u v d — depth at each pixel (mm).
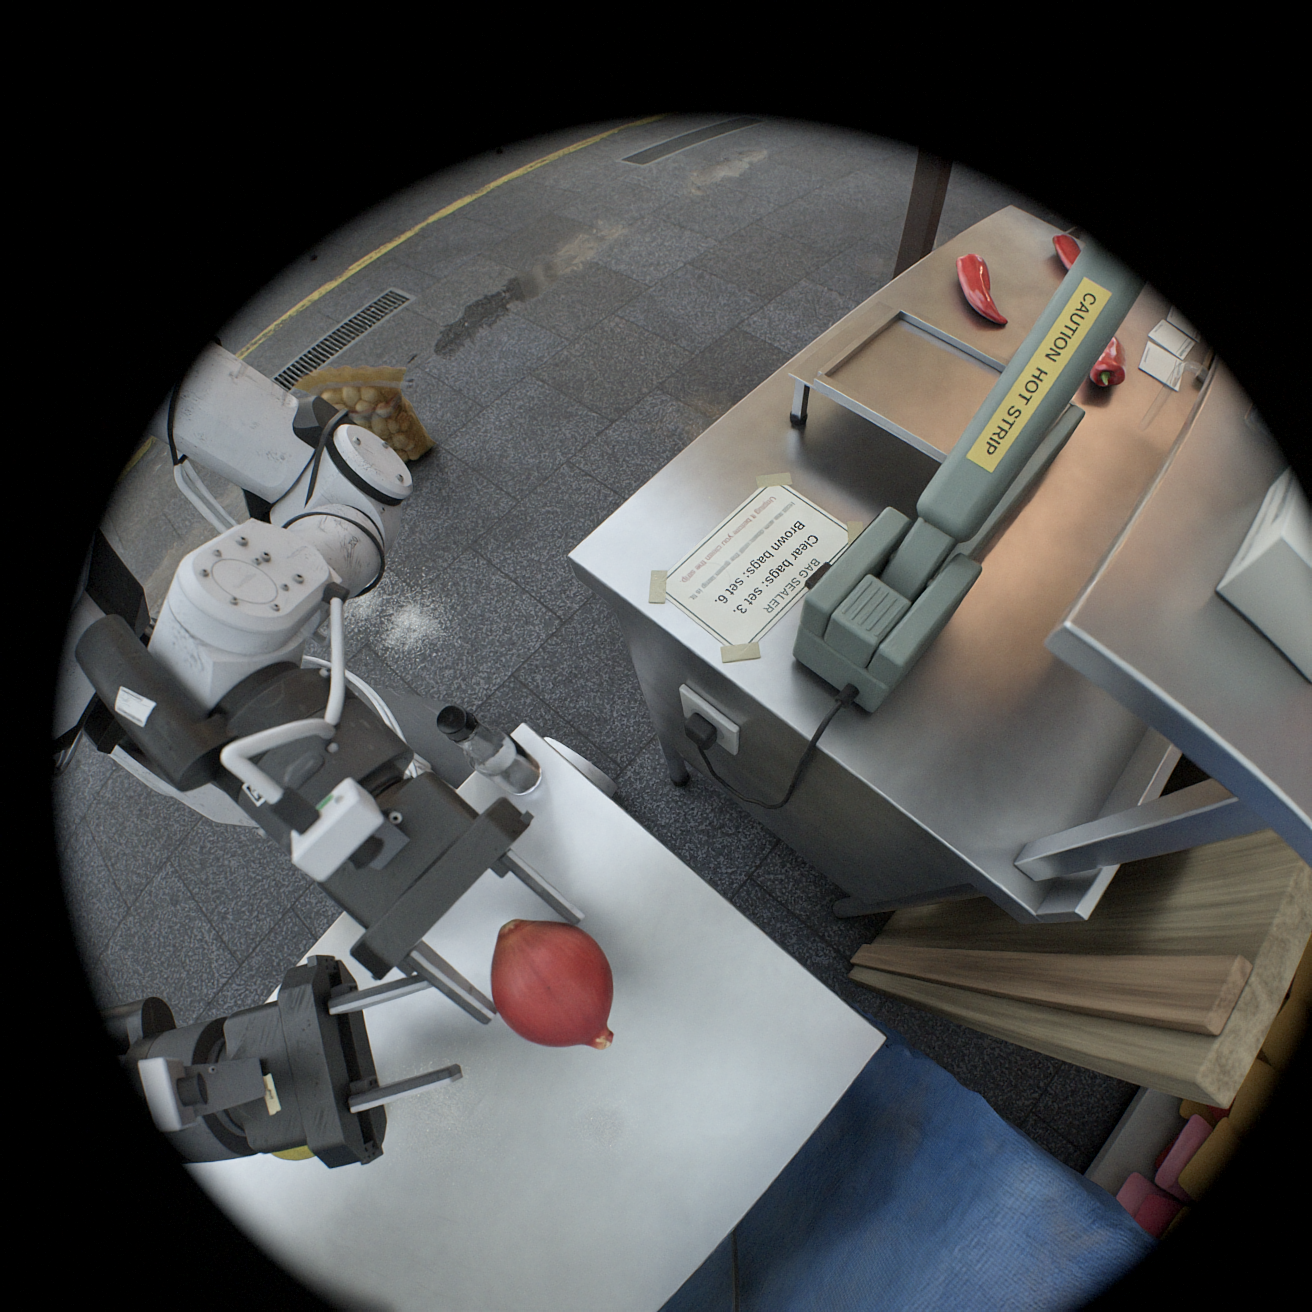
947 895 614
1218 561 218
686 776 1339
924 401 529
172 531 1678
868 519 559
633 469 1643
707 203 2075
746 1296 569
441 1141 508
